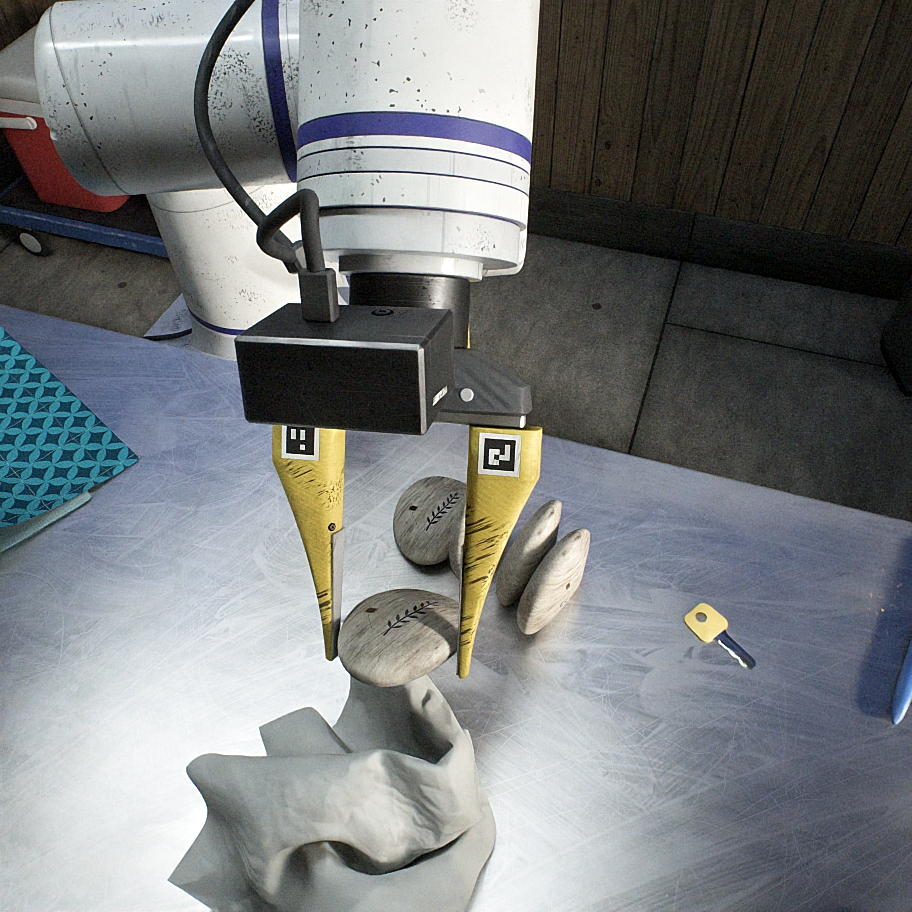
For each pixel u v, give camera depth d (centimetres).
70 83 41.0
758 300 206.6
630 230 215.4
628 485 59.8
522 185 33.7
